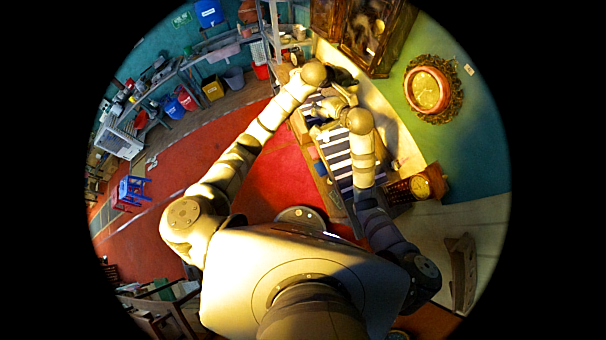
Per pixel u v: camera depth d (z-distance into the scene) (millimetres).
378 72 385
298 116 1099
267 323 59
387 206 559
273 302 95
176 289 990
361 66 407
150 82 851
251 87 1698
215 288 103
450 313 274
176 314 399
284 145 1475
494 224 159
